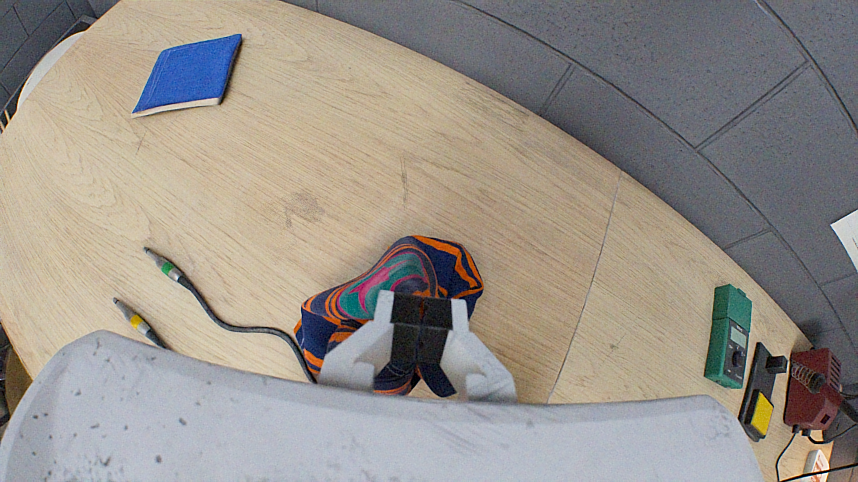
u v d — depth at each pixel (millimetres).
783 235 350
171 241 305
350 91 405
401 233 358
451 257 323
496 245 374
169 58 366
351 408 64
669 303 398
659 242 426
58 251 263
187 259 304
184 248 306
